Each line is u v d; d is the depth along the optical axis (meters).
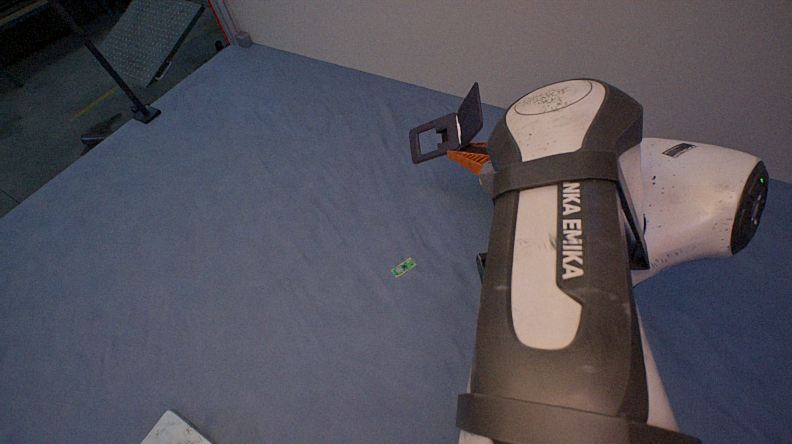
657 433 0.109
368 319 0.655
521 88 0.869
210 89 1.111
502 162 0.222
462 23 0.817
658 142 0.286
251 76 1.130
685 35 0.631
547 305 0.139
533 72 0.823
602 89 0.219
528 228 0.170
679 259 0.255
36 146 2.453
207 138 0.981
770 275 0.632
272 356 0.633
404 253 0.725
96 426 0.595
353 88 1.047
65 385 0.638
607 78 0.752
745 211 0.232
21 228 0.858
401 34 0.920
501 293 0.151
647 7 0.628
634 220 0.199
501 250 0.168
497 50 0.825
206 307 0.698
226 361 0.636
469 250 0.715
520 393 0.122
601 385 0.113
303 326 0.659
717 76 0.654
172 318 0.691
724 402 0.534
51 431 0.597
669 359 0.573
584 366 0.118
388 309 0.662
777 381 0.542
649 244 0.249
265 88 1.087
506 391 0.125
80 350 0.672
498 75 0.873
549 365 0.122
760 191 0.240
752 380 0.546
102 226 0.838
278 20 1.101
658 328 0.600
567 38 0.731
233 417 0.584
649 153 0.281
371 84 1.049
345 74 1.089
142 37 2.114
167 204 0.858
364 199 0.812
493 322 0.144
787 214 0.695
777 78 0.614
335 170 0.870
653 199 0.268
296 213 0.807
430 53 0.921
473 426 0.127
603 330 0.123
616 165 0.173
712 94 0.680
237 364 0.631
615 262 0.140
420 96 0.998
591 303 0.130
